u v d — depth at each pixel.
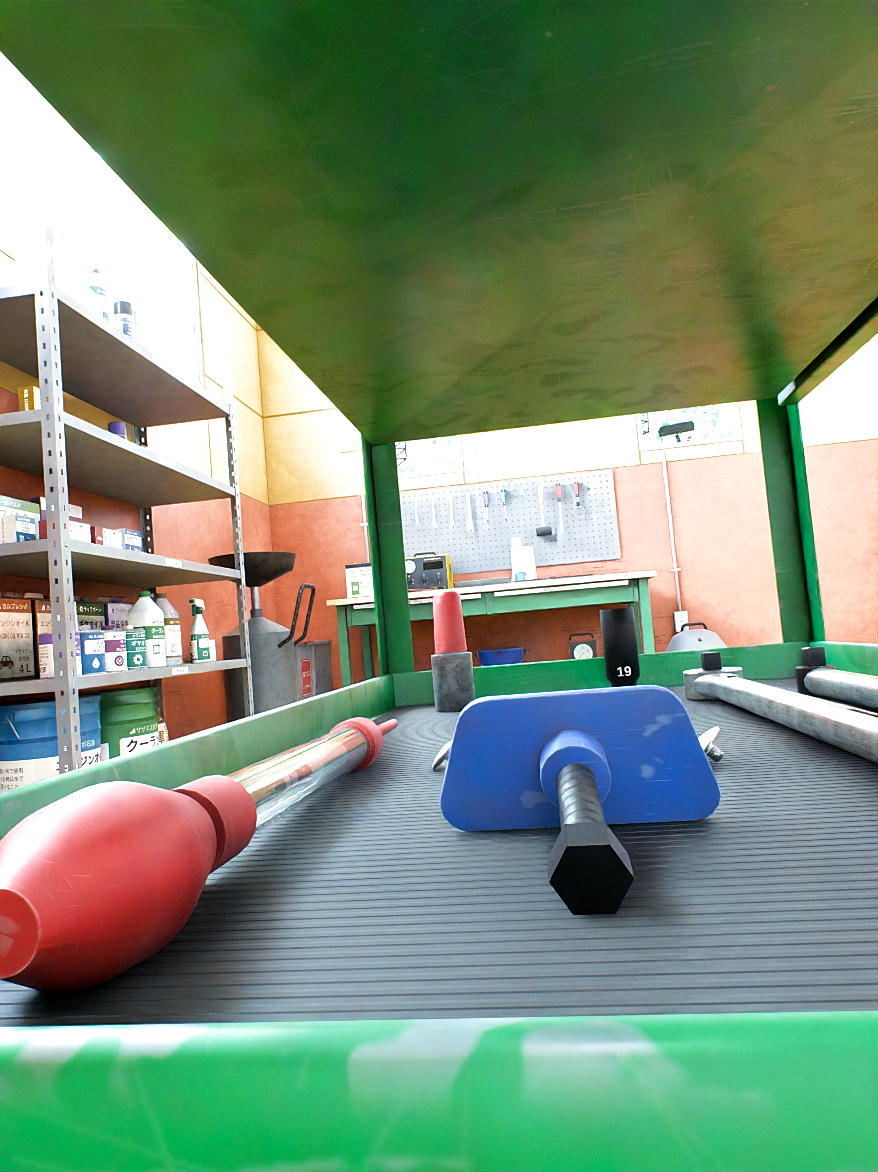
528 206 0.352
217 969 0.168
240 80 0.259
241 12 0.232
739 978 0.143
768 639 4.678
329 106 0.275
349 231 0.360
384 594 0.798
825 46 0.266
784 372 0.634
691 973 0.147
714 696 0.587
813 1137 0.062
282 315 0.445
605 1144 0.064
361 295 0.428
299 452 5.146
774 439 0.754
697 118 0.299
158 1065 0.070
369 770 0.409
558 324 0.493
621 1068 0.064
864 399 4.679
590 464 4.881
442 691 0.681
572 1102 0.065
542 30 0.249
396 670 0.792
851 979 0.139
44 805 0.238
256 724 0.414
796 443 0.734
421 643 4.964
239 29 0.238
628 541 4.822
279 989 0.155
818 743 0.377
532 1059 0.066
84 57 0.244
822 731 0.353
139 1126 0.070
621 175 0.333
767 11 0.249
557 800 0.242
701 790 0.253
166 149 0.291
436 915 0.189
